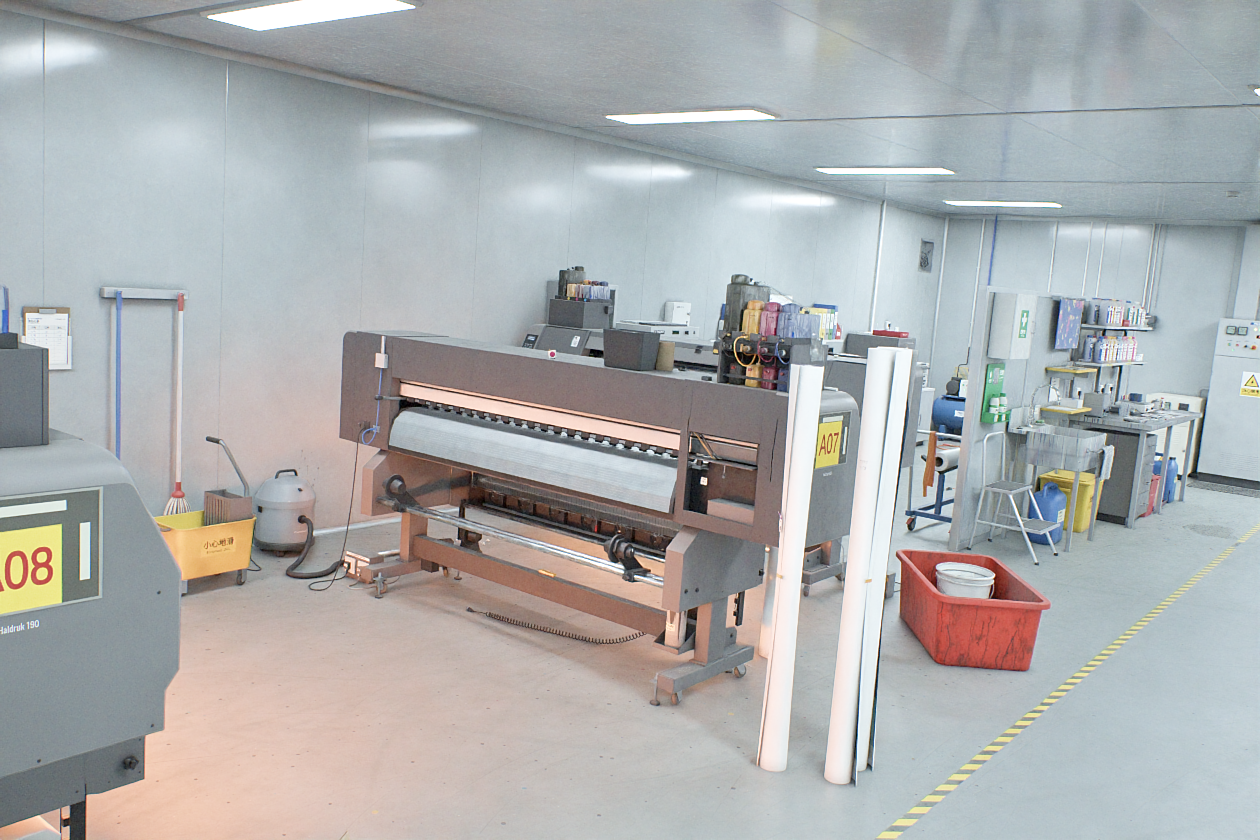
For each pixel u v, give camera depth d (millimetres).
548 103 7015
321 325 6672
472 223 7523
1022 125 6480
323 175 6531
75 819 2674
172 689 4331
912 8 4022
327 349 6732
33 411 2023
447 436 5325
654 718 4401
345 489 6994
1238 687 5296
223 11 4908
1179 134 6380
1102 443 8217
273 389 6472
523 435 5083
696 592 4464
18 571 1945
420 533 5901
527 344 7687
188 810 3420
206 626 5069
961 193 10943
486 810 3560
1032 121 6312
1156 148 6988
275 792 3574
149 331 5823
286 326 6480
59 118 5313
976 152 7818
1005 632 5248
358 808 3511
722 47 4940
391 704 4344
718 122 7292
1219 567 7815
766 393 4142
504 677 4718
